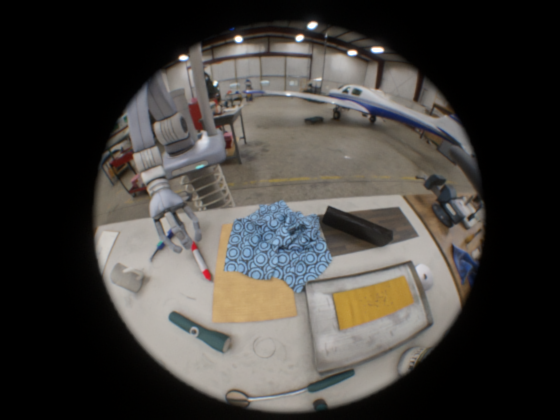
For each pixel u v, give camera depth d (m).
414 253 0.379
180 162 0.427
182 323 0.219
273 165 2.406
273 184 2.041
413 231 0.438
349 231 0.417
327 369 0.198
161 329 0.215
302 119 4.911
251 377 0.184
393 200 0.549
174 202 0.277
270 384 0.176
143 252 0.346
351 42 6.263
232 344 0.230
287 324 0.268
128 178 2.341
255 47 8.491
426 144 5.343
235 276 0.330
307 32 6.053
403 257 0.372
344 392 0.154
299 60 10.304
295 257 0.373
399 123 8.538
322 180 2.150
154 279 0.297
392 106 3.573
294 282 0.326
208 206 0.886
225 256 0.363
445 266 0.335
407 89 7.287
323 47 8.979
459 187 2.658
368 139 3.829
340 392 0.155
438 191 0.505
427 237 0.421
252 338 0.244
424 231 0.440
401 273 0.337
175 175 0.444
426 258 0.364
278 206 0.496
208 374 0.171
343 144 3.274
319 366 0.205
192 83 9.985
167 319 0.237
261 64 10.261
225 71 10.069
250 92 3.158
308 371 0.199
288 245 0.376
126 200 1.799
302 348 0.234
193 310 0.267
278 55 9.603
